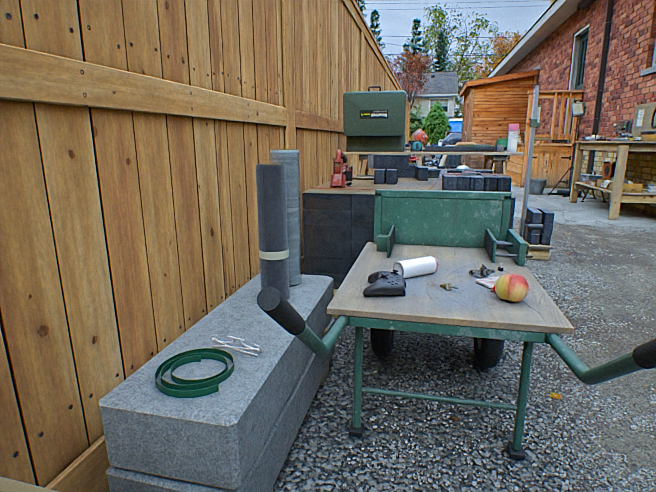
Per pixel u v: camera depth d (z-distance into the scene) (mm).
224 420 775
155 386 881
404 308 1111
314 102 2639
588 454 1160
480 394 1457
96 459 941
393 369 1623
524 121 11020
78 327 899
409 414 1355
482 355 1520
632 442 1199
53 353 838
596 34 6895
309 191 2072
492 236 1560
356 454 1172
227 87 1505
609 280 2626
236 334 1122
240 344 1066
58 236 837
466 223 1724
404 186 2294
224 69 1475
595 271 2813
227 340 1088
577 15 7856
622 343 1801
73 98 832
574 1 7388
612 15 6278
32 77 741
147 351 1135
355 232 2045
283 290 1344
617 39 6094
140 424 814
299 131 2365
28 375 784
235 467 795
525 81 10794
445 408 1373
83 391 920
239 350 1013
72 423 892
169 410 801
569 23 8316
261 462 928
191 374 928
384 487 1057
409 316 1072
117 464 855
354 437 1249
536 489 1048
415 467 1129
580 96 7450
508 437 1240
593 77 6973
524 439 1230
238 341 1083
